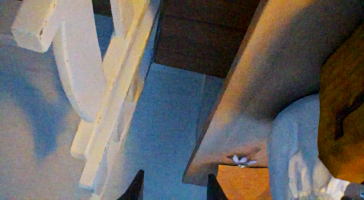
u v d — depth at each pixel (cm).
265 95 78.4
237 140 100.7
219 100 83.9
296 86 73.8
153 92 201.0
